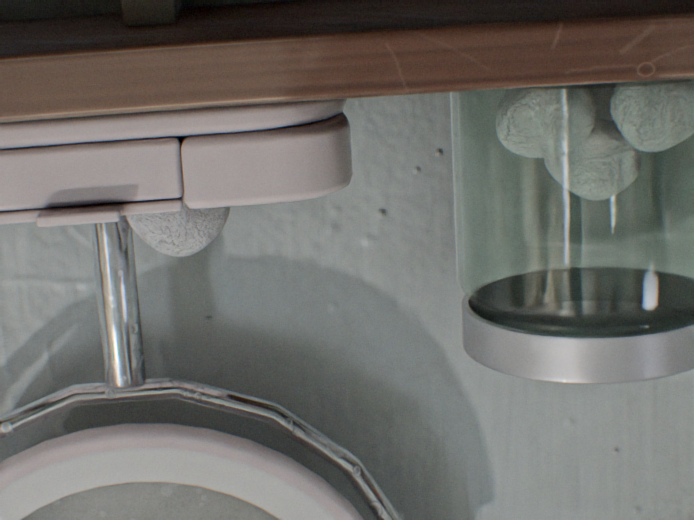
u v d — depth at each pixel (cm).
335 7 45.3
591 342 42.7
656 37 37.5
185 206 45.6
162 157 37.8
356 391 53.7
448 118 51.5
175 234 45.8
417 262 52.7
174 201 38.2
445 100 51.3
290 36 36.8
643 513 56.0
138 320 48.1
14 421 48.5
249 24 40.6
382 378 53.7
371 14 41.7
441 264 52.8
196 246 46.3
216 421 53.6
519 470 55.0
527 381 54.2
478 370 53.9
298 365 53.3
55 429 53.1
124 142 37.7
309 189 38.6
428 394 54.0
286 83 37.0
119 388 48.5
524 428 54.6
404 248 52.5
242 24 40.7
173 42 36.7
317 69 37.0
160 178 37.9
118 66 36.5
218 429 53.6
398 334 53.3
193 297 52.3
